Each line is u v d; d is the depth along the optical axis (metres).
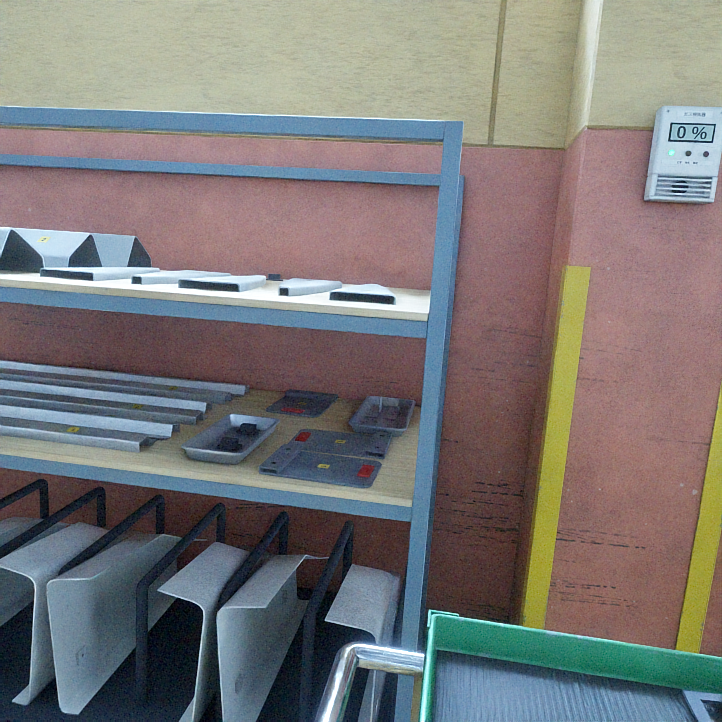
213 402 1.679
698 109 1.258
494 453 1.796
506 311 1.724
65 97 1.836
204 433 1.325
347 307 1.073
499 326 1.734
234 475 1.169
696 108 1.258
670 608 1.484
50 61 1.826
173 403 1.590
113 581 1.581
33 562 1.388
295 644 1.671
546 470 1.475
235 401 1.714
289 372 1.859
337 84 1.701
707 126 1.259
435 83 1.659
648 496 1.449
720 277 1.346
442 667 0.576
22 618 1.705
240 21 1.716
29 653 1.566
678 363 1.389
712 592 1.757
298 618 1.780
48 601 1.335
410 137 1.011
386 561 1.908
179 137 1.797
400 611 1.324
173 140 1.801
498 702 0.536
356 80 1.691
